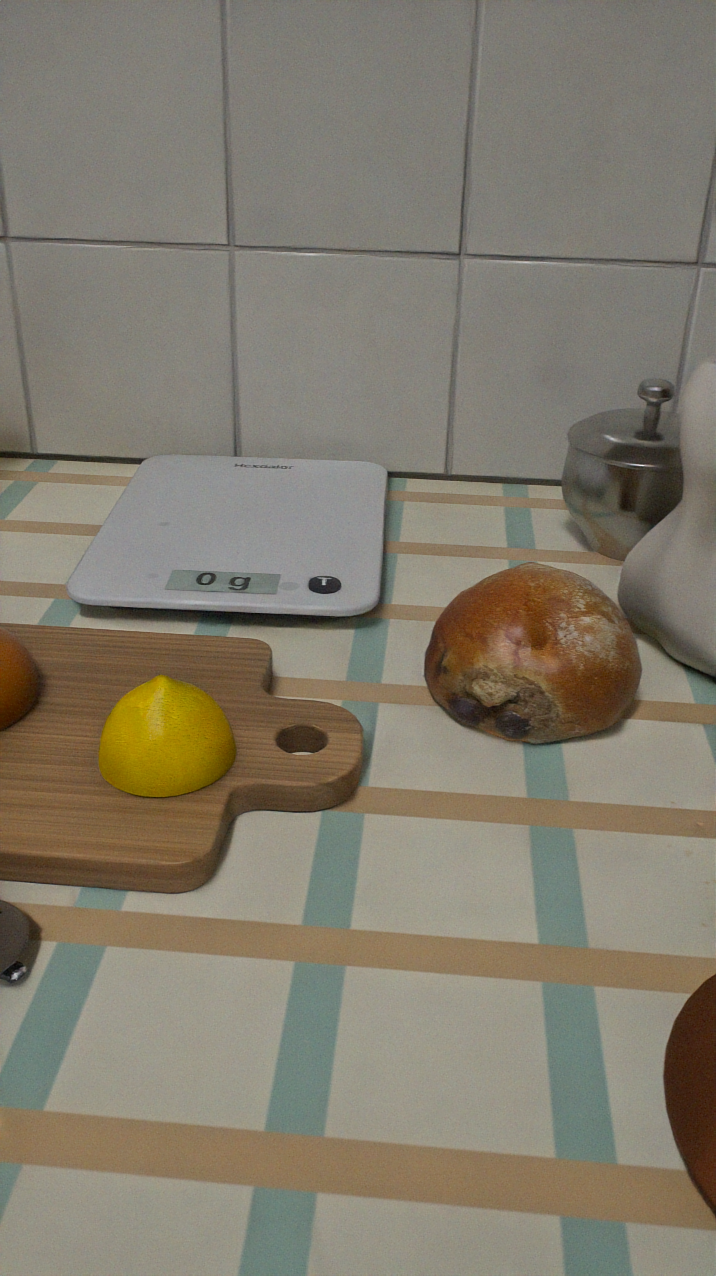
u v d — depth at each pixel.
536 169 0.681
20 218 0.723
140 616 0.598
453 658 0.498
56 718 0.482
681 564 0.539
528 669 0.483
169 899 0.408
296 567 0.615
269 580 0.599
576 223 0.694
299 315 0.738
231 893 0.411
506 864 0.429
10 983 0.371
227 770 0.450
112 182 0.707
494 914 0.404
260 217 0.710
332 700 0.529
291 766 0.455
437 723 0.513
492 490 0.769
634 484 0.628
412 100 0.669
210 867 0.414
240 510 0.684
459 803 0.461
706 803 0.465
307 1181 0.310
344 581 0.601
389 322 0.735
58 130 0.695
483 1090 0.338
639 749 0.498
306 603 0.577
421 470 0.784
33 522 0.705
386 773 0.479
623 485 0.631
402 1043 0.353
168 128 0.689
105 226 0.721
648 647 0.580
